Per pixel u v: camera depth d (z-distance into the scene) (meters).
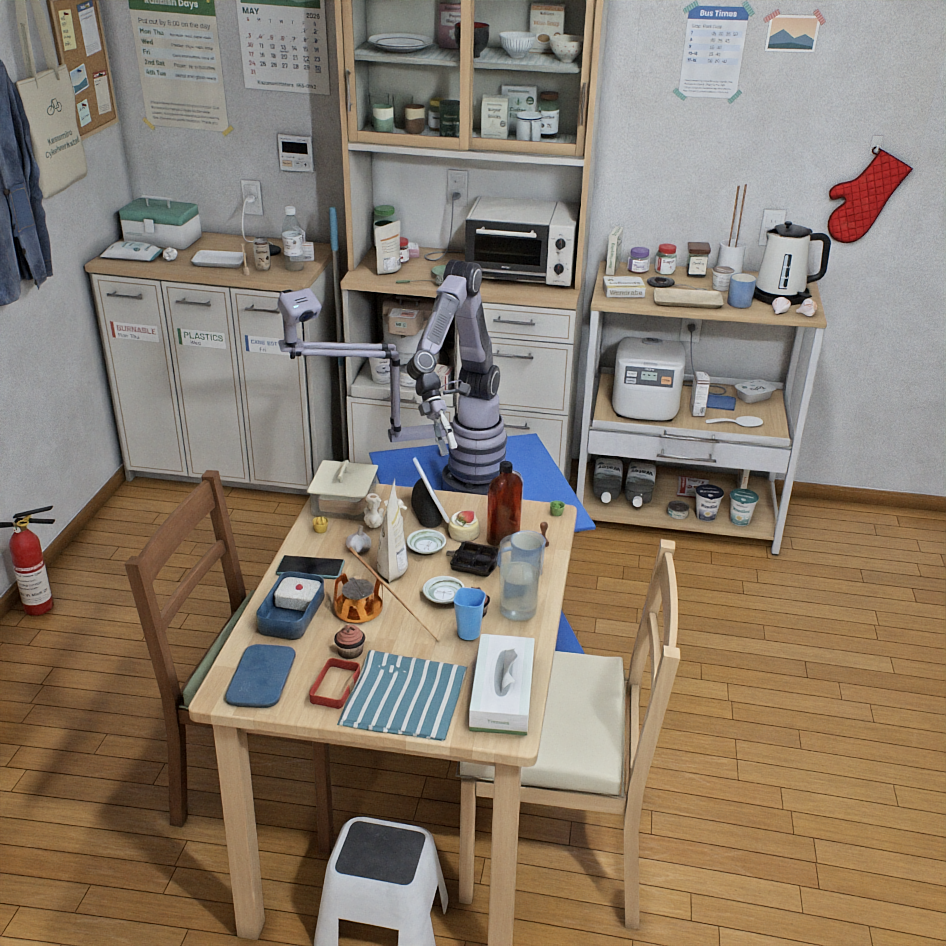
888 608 3.639
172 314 3.786
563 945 2.540
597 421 3.726
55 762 2.988
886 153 3.537
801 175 3.632
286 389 3.859
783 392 3.953
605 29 3.452
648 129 3.638
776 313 3.458
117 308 3.811
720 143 3.623
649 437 3.722
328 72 3.720
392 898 2.394
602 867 2.722
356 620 2.384
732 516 3.895
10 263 3.240
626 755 2.830
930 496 4.126
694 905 2.640
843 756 3.065
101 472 4.039
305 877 2.680
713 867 2.734
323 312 3.900
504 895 2.322
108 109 3.832
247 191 3.974
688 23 3.462
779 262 3.492
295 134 3.849
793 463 3.683
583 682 2.615
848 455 4.106
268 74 3.758
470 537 2.665
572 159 3.416
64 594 3.606
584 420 3.733
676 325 3.960
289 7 3.640
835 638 3.498
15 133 3.254
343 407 4.060
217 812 2.845
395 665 2.261
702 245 3.712
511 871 2.282
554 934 2.562
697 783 2.961
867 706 3.238
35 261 3.362
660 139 3.647
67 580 3.670
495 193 3.811
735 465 3.721
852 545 3.946
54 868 2.702
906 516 4.119
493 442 2.985
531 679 2.226
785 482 3.725
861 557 3.883
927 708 3.241
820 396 4.007
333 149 3.851
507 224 3.539
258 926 2.527
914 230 3.664
